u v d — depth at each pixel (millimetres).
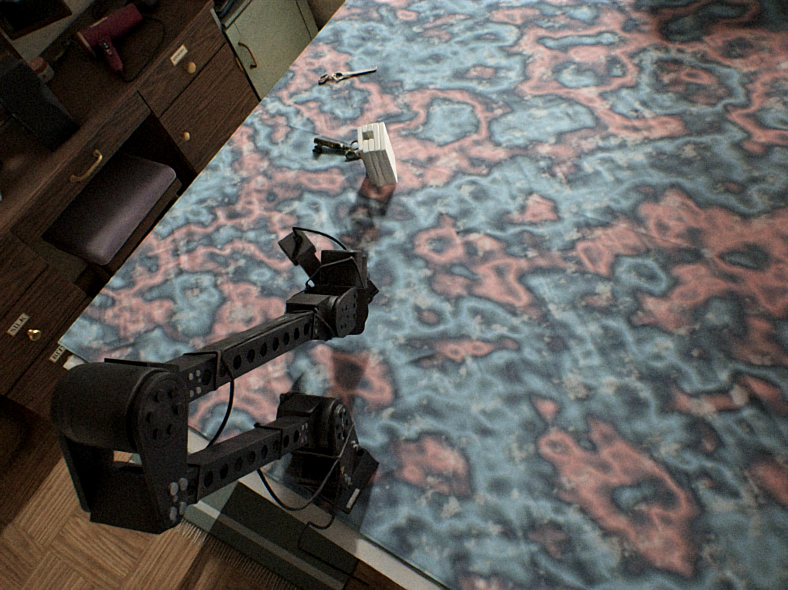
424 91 1394
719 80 1224
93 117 1823
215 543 1894
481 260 1141
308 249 981
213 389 614
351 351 1108
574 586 849
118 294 1299
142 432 483
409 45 1484
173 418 518
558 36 1386
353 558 1776
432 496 951
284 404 860
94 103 1857
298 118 1444
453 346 1068
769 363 937
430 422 1010
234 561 1854
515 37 1415
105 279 2306
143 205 2034
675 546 846
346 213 1269
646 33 1330
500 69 1375
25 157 1801
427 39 1480
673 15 1339
